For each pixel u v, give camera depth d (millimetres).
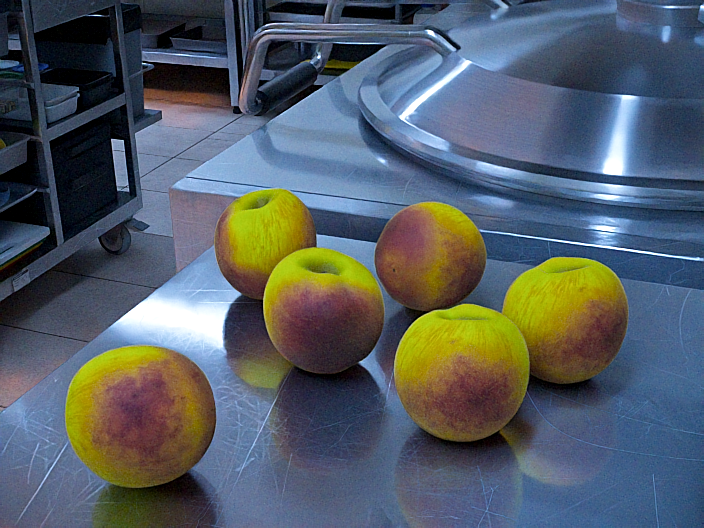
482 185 957
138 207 2980
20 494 561
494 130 975
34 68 2483
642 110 939
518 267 801
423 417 575
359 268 648
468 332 561
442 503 547
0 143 2509
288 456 587
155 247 3081
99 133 2828
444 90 1055
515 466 575
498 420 573
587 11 1156
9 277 2507
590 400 632
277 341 647
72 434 534
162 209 3346
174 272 2925
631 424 609
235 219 730
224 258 733
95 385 531
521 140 954
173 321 734
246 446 597
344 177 983
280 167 1012
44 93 2711
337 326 628
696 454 581
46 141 2562
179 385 537
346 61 4211
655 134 920
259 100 1264
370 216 901
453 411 563
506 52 1071
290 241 726
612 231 858
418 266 697
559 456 582
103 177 2874
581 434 601
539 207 907
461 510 542
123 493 560
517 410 583
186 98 4469
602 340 616
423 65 1129
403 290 708
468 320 568
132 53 2934
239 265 727
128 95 2855
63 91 2687
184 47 4297
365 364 676
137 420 524
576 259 645
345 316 629
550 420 614
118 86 2841
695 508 539
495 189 948
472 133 985
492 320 573
